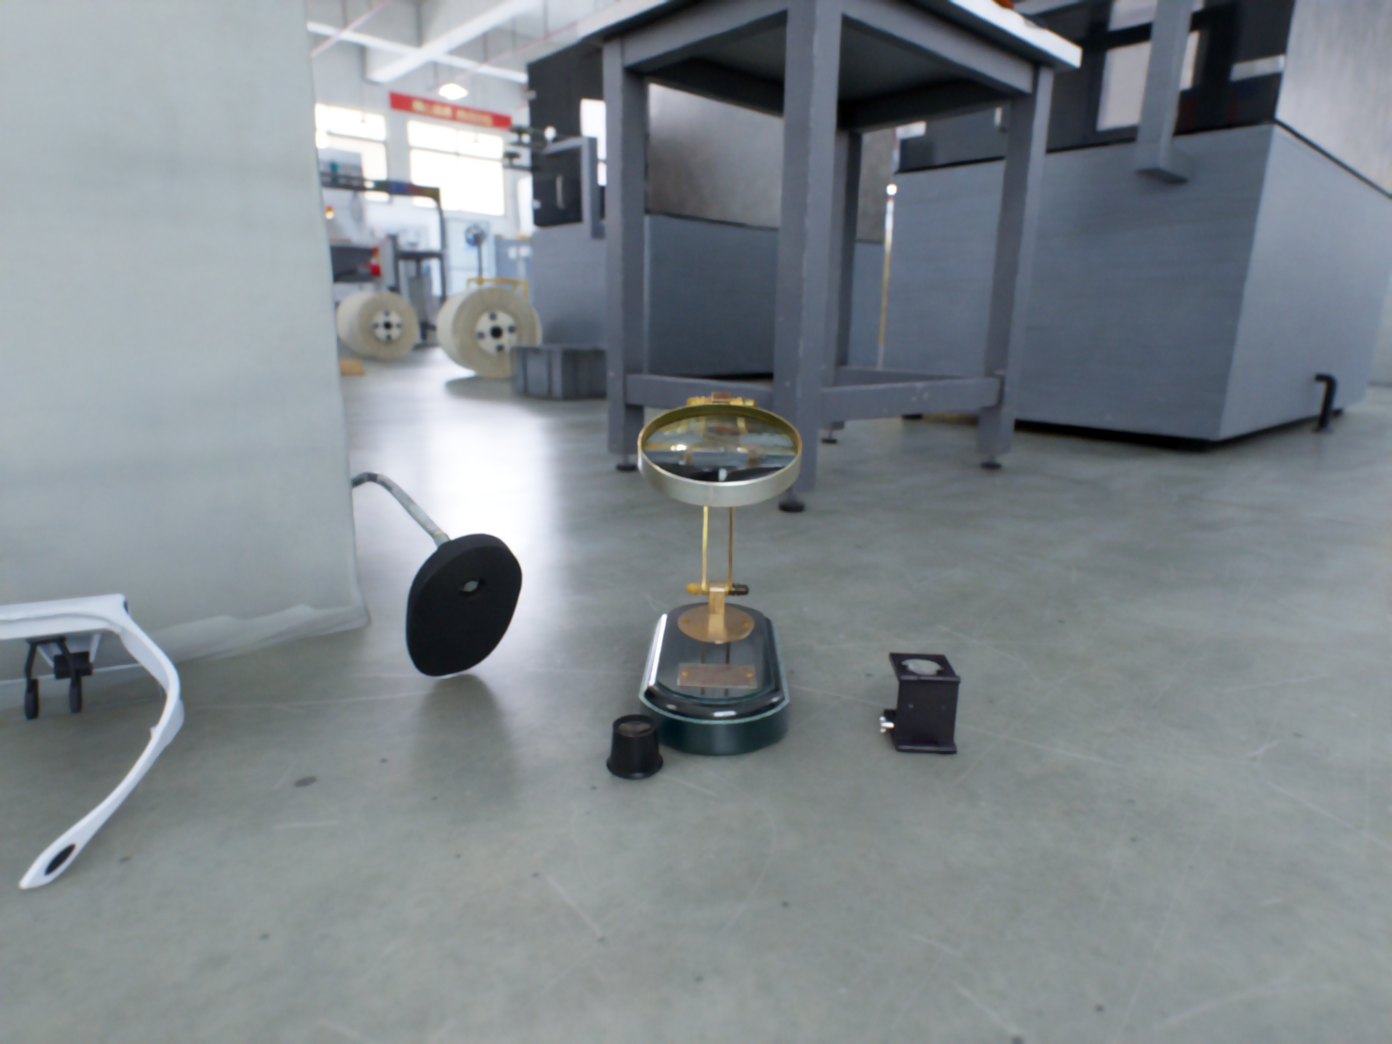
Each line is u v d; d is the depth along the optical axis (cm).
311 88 61.1
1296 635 73.7
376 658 64.7
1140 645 70.7
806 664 65.3
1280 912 38.5
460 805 45.6
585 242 348.6
